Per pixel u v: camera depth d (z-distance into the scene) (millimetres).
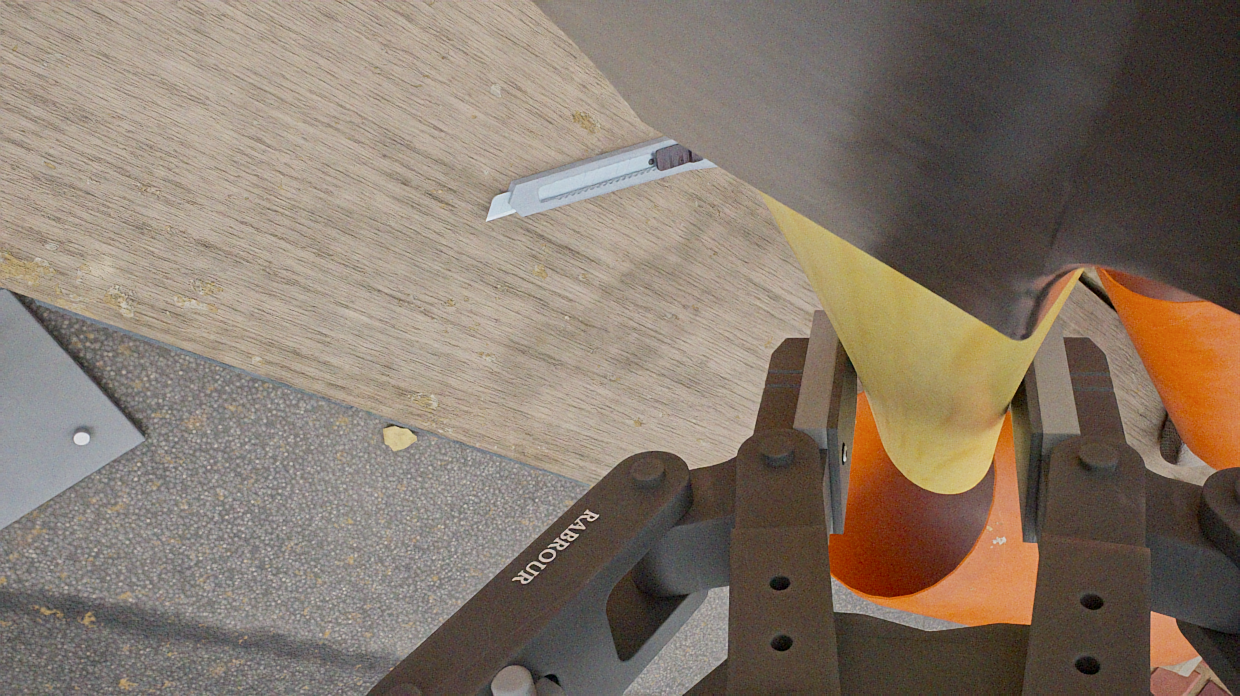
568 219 408
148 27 307
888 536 535
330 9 330
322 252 366
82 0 295
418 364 406
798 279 481
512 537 1508
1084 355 160
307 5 326
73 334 1082
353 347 389
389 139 359
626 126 401
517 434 445
